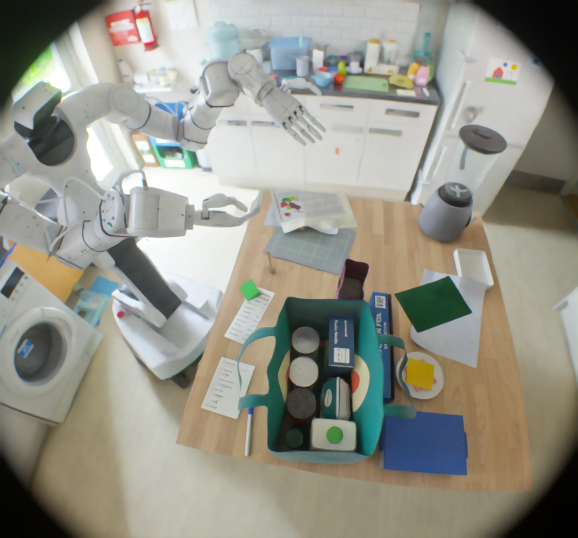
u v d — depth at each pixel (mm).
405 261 1017
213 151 2364
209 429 739
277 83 1903
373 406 559
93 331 1782
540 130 2078
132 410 1620
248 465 1453
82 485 1384
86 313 1974
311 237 1093
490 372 786
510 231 2282
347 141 2100
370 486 1373
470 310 896
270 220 1155
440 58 1859
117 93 737
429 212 1018
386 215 1147
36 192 1827
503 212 2408
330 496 1358
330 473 672
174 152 2953
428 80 1867
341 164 2268
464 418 723
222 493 1380
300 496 1364
